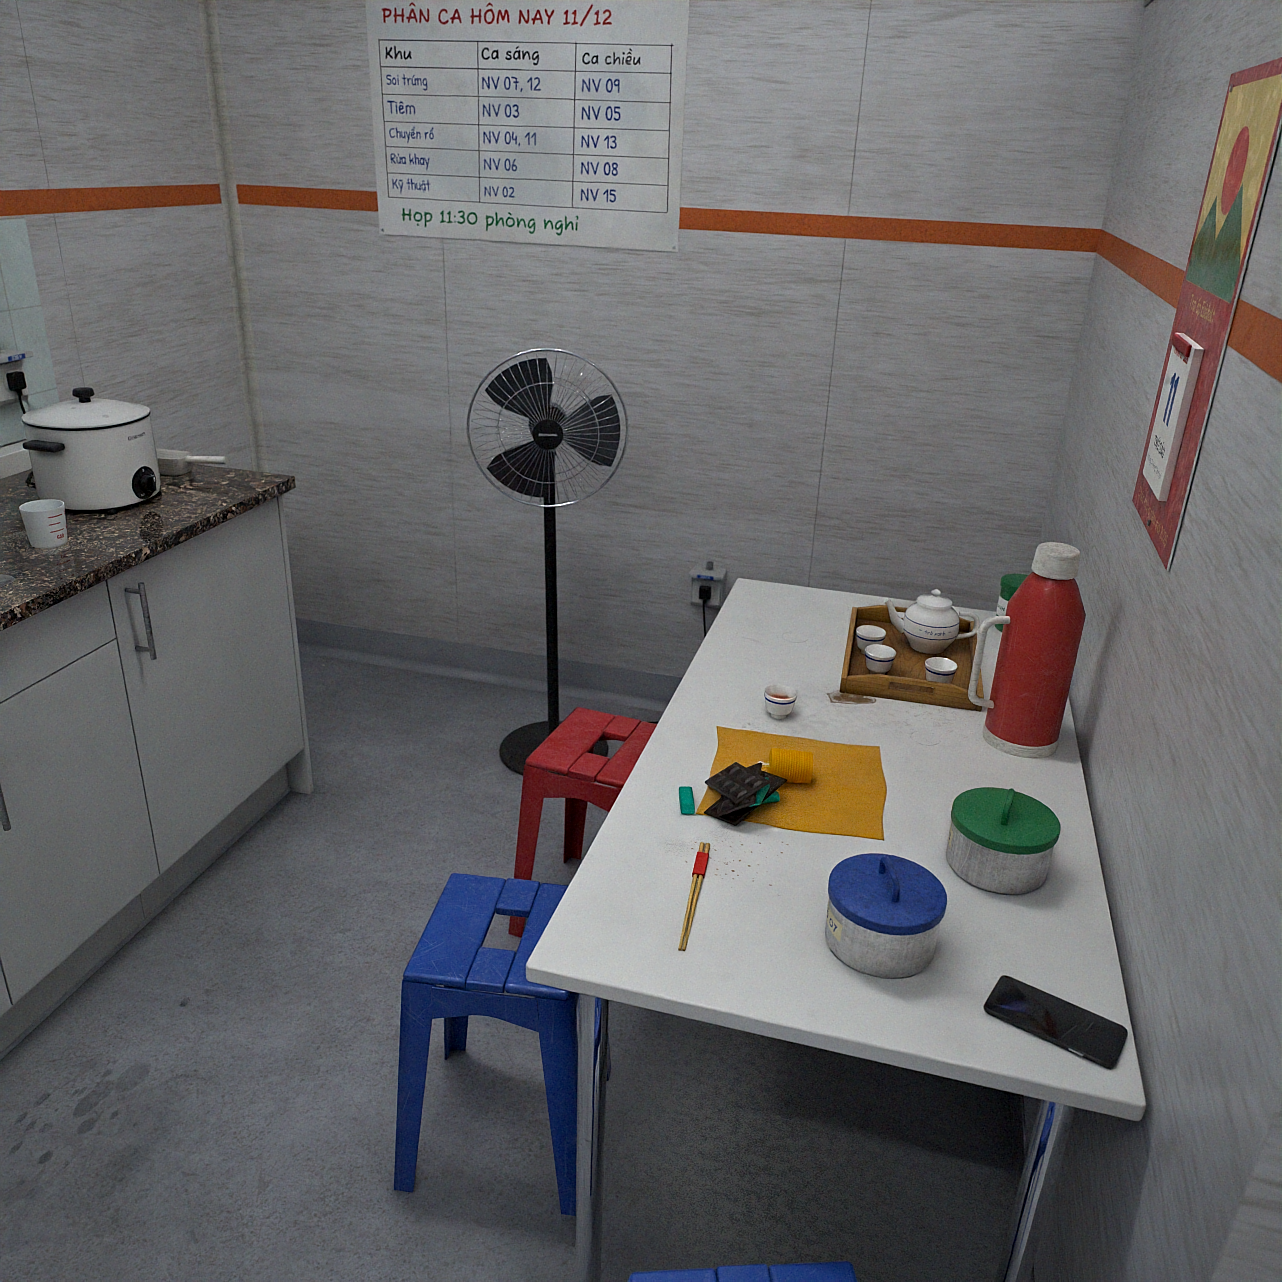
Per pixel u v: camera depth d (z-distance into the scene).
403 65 2.936
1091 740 1.822
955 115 2.633
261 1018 2.213
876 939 1.302
